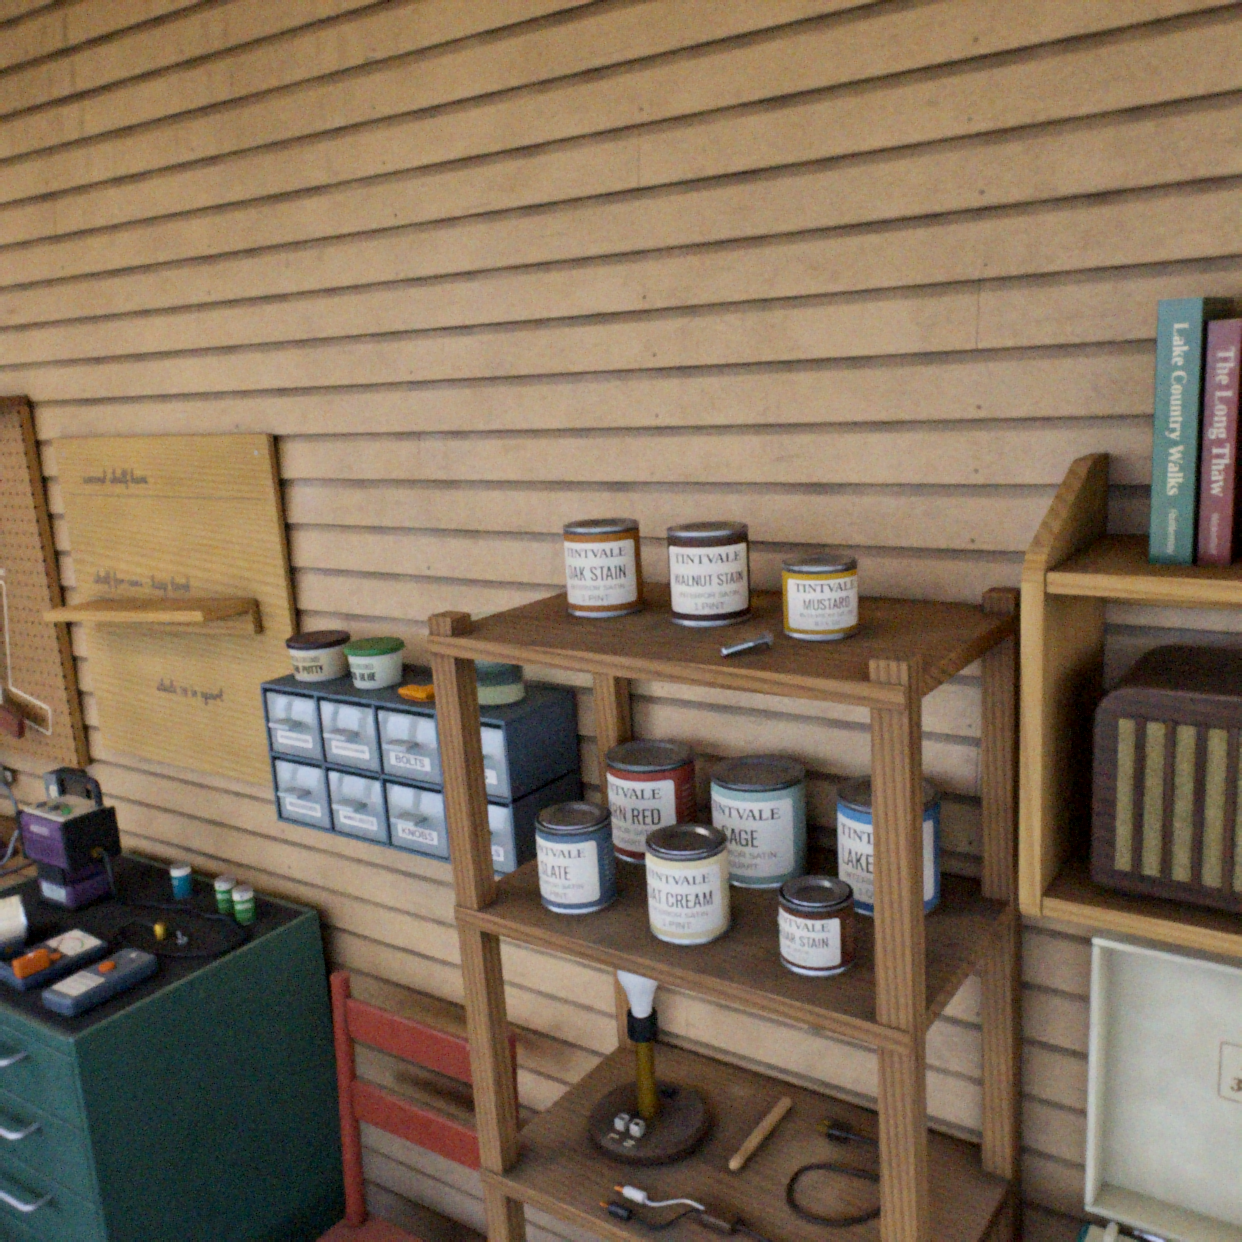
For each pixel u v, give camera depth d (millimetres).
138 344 2023
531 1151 1464
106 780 2380
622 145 1423
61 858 2033
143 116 1890
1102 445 1187
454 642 1277
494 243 1558
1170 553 1015
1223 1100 1219
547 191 1491
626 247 1443
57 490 2263
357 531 1826
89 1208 1748
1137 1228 1243
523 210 1526
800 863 1373
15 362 2242
